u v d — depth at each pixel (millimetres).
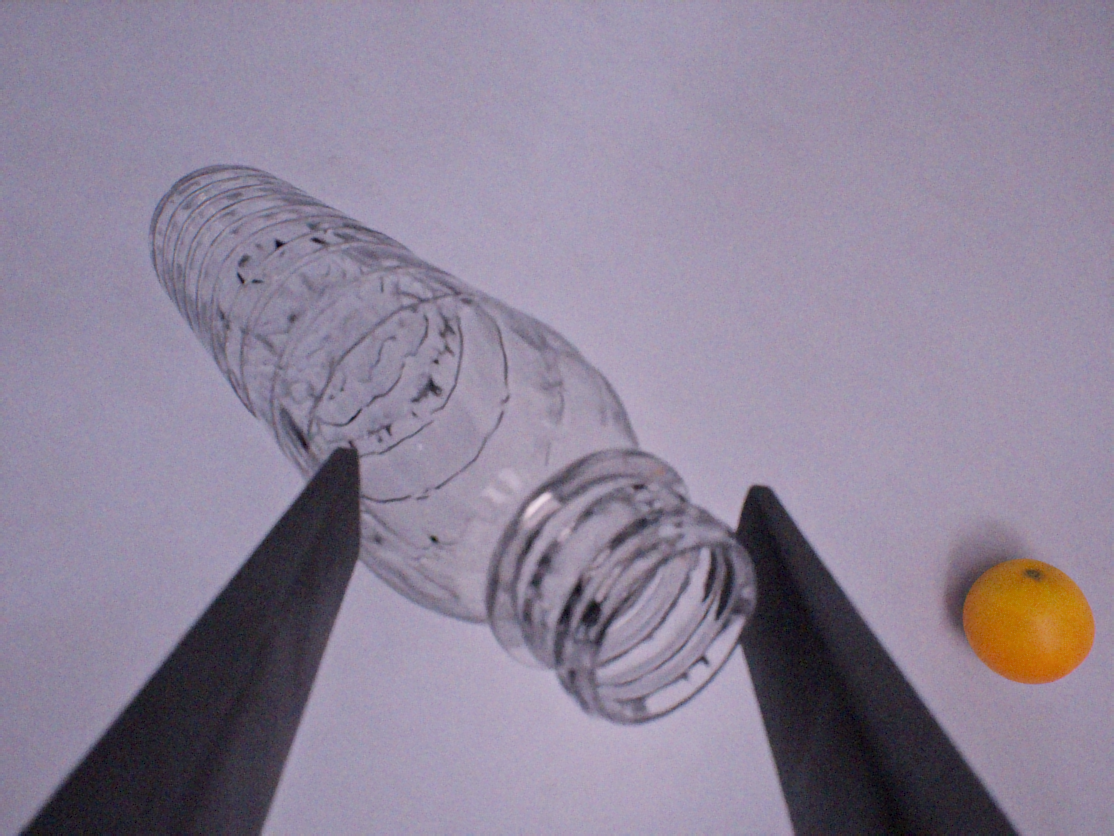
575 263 453
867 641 88
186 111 428
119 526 422
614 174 456
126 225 424
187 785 64
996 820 68
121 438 423
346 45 439
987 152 484
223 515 428
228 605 83
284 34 435
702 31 463
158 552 424
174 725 68
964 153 482
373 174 440
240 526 429
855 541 471
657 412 458
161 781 63
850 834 76
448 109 445
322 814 433
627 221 457
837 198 472
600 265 454
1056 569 436
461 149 446
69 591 419
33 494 417
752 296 465
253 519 430
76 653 419
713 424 461
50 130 420
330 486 107
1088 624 419
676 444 459
